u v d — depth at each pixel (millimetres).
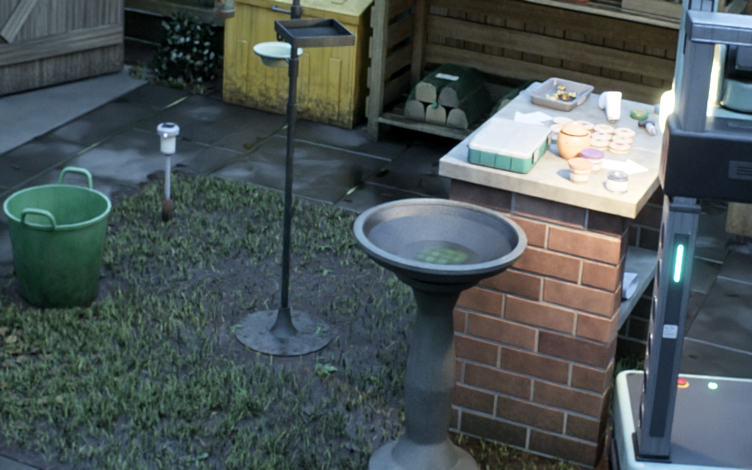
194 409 4659
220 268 5650
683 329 3976
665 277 3933
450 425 4697
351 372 4967
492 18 7519
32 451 4344
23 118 6945
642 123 4870
